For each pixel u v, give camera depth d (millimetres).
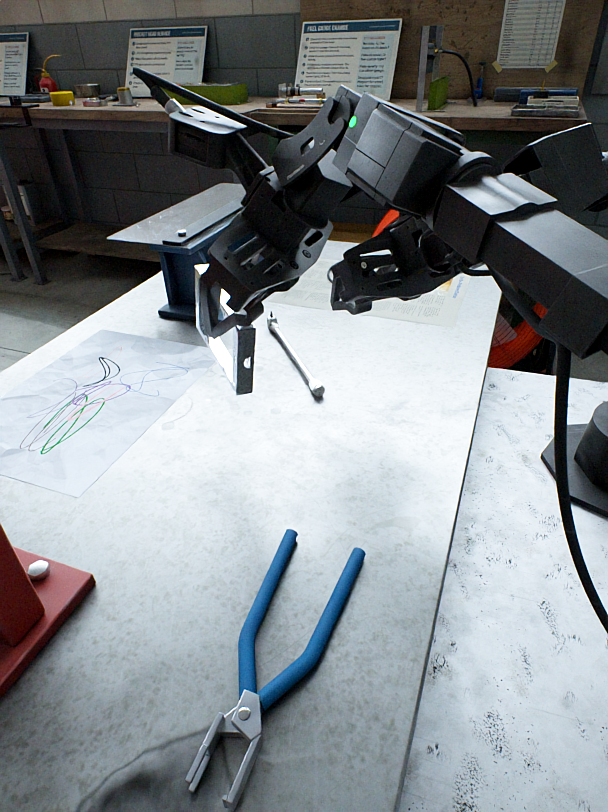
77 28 2740
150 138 2929
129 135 2964
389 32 2192
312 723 335
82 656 376
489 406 872
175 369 693
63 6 2704
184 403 630
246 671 351
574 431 799
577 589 587
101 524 477
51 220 3343
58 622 391
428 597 407
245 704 332
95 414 615
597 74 2083
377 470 525
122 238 791
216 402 629
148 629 391
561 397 243
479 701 492
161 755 323
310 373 656
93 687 357
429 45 1873
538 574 604
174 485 516
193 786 306
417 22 2181
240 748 325
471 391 634
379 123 275
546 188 409
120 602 411
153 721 339
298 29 2383
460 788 436
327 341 745
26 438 582
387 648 375
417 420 590
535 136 1820
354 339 748
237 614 399
